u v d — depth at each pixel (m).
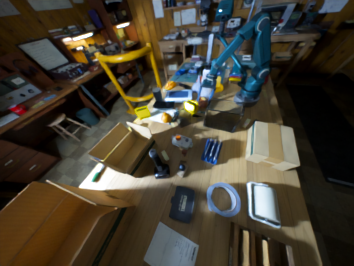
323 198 1.033
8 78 1.245
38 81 1.541
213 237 0.337
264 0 1.766
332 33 1.770
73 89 1.535
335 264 0.792
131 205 0.394
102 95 2.145
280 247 0.301
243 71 0.667
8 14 1.300
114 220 0.305
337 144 1.339
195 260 0.311
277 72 2.018
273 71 2.028
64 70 1.644
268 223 0.307
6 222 0.258
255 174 0.437
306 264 0.286
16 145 1.201
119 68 2.199
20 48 1.401
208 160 0.489
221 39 0.691
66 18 1.750
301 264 0.287
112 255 0.334
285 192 0.389
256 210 0.332
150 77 3.165
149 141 0.442
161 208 0.399
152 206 0.406
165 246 0.334
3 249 0.253
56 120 1.570
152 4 2.195
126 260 0.326
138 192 0.441
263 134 0.456
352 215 0.941
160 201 0.413
